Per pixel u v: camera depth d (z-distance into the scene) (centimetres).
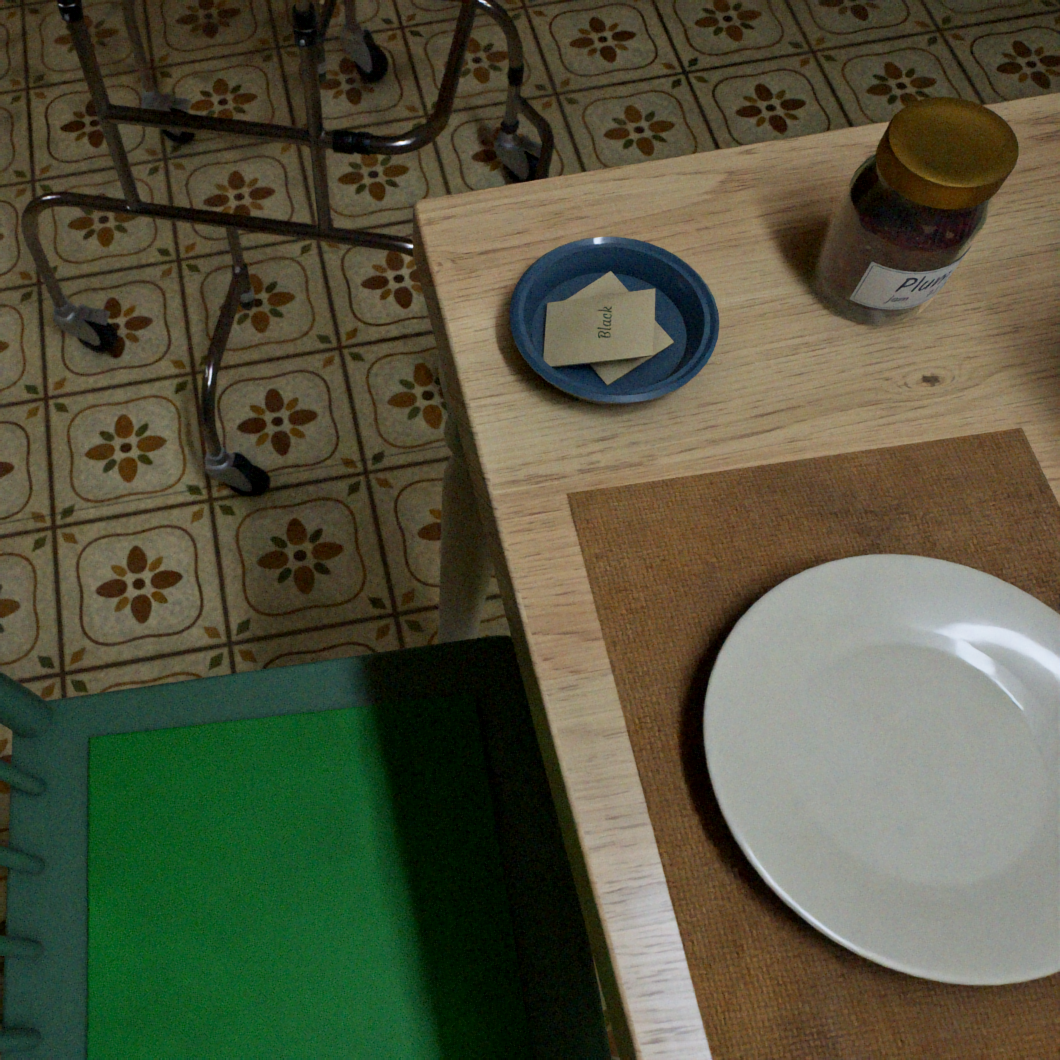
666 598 49.4
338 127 167.5
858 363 54.6
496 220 59.9
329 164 164.3
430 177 162.1
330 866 74.0
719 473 52.3
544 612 49.7
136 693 80.6
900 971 40.4
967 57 167.0
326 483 140.4
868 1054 41.0
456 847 74.2
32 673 131.1
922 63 167.0
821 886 42.3
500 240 59.2
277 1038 69.6
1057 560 49.4
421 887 73.1
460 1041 68.9
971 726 45.5
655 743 46.7
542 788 76.0
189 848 75.1
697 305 54.7
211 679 80.8
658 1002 42.4
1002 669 46.3
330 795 76.1
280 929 72.4
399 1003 70.1
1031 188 58.9
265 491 137.7
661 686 47.7
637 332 53.0
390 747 77.4
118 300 155.1
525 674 51.1
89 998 71.2
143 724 79.5
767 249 58.0
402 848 74.3
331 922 72.5
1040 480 51.2
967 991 41.8
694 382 54.6
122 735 78.8
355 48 165.9
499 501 52.3
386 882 73.4
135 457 143.5
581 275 57.2
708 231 58.8
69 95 173.5
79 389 148.7
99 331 146.2
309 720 78.6
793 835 43.5
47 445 145.1
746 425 53.4
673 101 166.2
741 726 45.2
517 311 54.7
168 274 156.7
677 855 44.7
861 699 46.3
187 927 72.8
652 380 54.2
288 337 150.7
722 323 56.1
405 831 74.8
